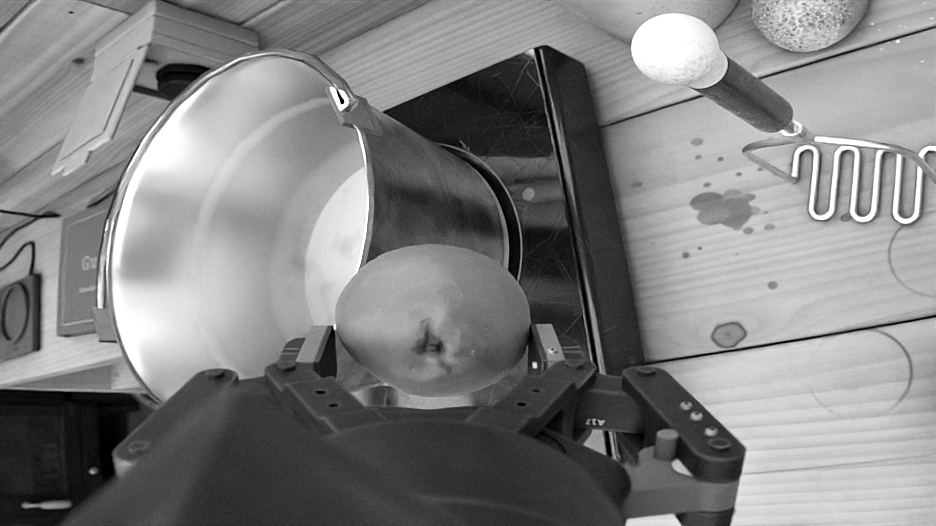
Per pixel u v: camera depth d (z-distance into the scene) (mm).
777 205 507
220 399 66
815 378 476
